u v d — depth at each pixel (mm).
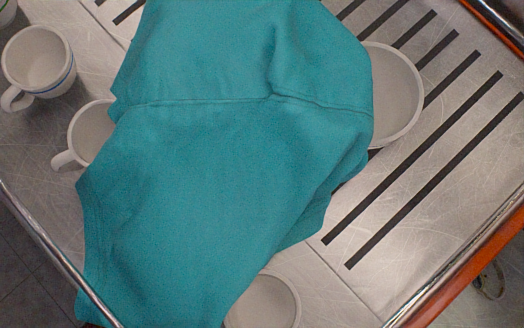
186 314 495
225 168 493
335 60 503
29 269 1899
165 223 487
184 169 488
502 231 542
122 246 504
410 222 556
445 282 544
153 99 479
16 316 1863
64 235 555
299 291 542
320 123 471
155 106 474
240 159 491
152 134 474
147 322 514
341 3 609
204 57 476
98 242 534
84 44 599
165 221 487
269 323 527
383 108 573
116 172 493
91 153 557
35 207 561
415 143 574
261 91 477
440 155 571
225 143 484
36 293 1880
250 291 530
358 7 608
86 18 606
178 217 488
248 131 481
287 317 522
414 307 538
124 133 483
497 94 585
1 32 603
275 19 465
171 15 498
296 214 497
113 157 487
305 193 491
